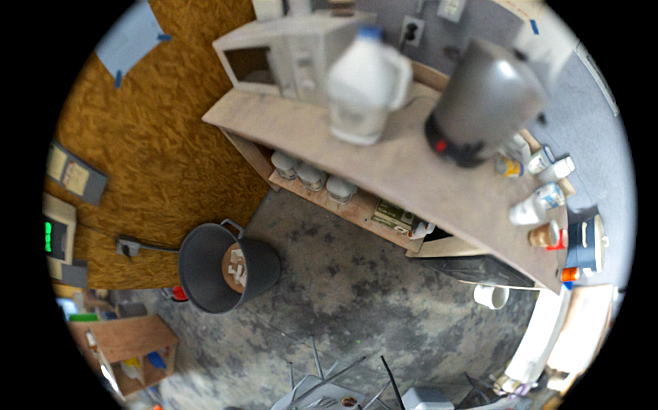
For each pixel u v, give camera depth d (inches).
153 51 6.03
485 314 42.06
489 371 33.16
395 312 44.48
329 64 13.41
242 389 34.22
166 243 23.85
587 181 9.51
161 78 10.18
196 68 14.20
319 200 44.08
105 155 7.33
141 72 6.65
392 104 13.63
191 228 29.70
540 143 15.70
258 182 47.44
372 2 11.73
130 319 23.98
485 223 15.50
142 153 13.56
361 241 50.53
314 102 18.67
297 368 38.97
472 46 6.50
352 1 8.95
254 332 42.25
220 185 33.73
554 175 14.21
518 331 37.30
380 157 17.55
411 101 20.12
